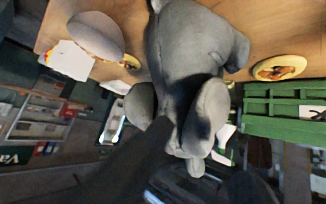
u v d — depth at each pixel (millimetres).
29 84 2191
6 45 1955
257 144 2786
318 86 215
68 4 197
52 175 2856
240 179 55
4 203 2291
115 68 418
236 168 6873
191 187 4930
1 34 1197
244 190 50
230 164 443
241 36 158
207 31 121
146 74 405
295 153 2515
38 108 2437
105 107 3840
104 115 3830
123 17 197
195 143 96
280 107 241
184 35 117
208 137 88
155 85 160
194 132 91
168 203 3521
